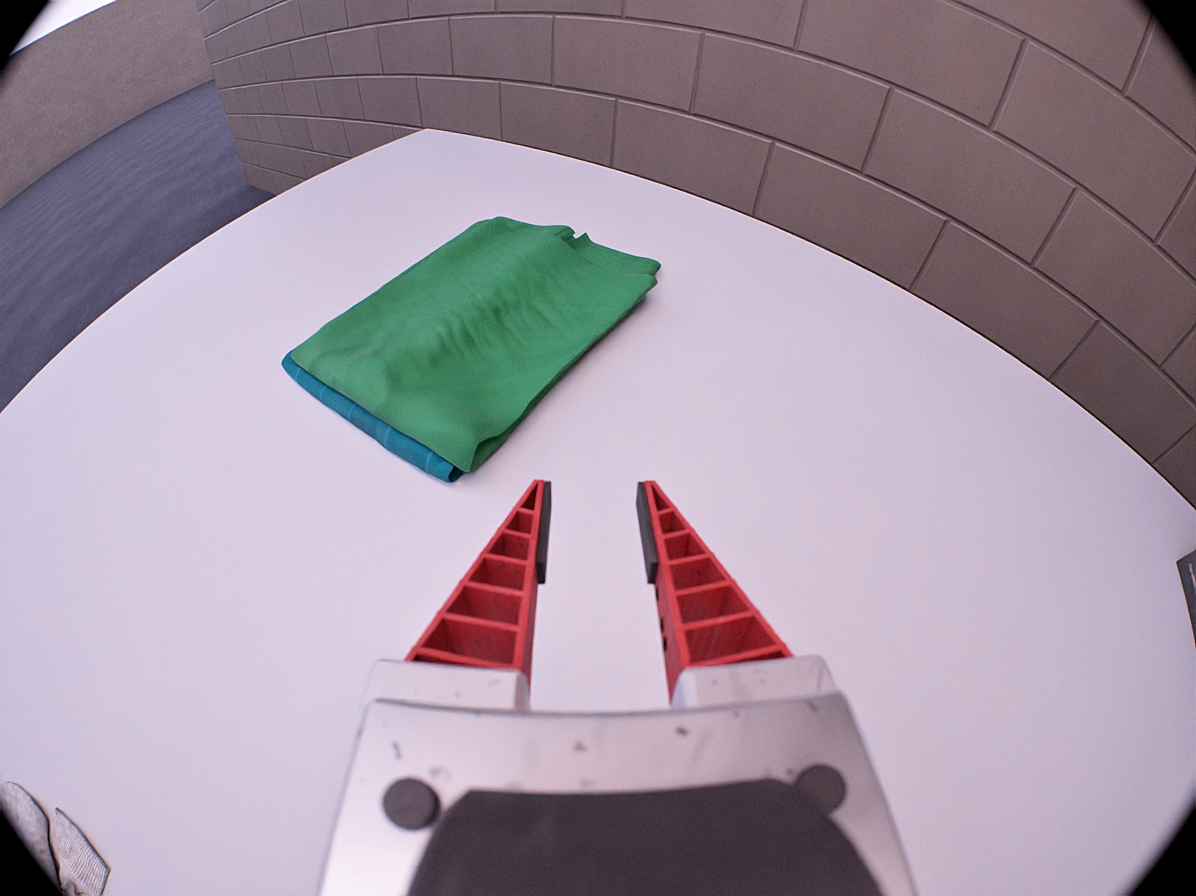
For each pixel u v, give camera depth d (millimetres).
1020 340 742
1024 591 283
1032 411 414
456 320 378
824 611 281
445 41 1046
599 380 394
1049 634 258
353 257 505
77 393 361
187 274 502
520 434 356
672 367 408
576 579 291
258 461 327
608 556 301
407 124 1384
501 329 397
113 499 288
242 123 2065
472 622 83
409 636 260
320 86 1463
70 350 409
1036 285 651
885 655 260
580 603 281
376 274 482
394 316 410
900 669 254
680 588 105
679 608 94
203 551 275
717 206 617
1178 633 232
